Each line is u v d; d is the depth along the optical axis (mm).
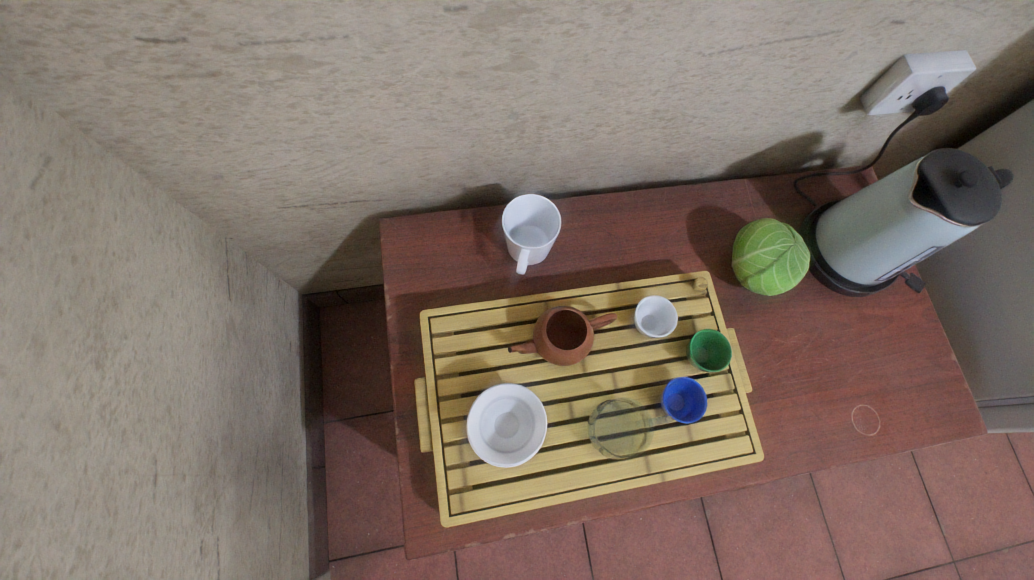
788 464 689
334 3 424
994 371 860
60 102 472
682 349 666
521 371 633
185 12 408
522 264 652
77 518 442
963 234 618
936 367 763
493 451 551
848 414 722
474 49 501
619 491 653
